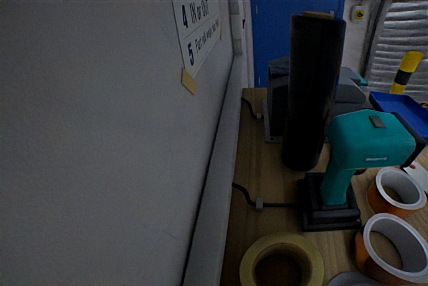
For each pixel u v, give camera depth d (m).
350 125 0.223
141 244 0.127
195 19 0.242
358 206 0.317
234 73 0.589
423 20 1.396
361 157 0.202
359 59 1.810
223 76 0.491
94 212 0.085
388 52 1.632
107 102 0.098
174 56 0.186
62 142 0.068
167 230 0.172
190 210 0.241
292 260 0.271
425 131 0.427
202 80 0.293
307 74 0.268
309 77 0.269
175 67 0.190
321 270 0.212
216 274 0.198
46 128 0.060
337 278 0.229
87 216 0.080
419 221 0.267
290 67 0.296
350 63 1.870
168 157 0.180
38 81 0.054
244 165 0.436
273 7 1.666
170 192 0.183
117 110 0.107
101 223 0.089
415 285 0.209
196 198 0.268
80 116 0.078
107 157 0.099
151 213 0.145
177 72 0.196
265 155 0.450
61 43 0.062
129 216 0.116
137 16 0.115
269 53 2.003
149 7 0.128
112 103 0.102
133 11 0.109
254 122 0.546
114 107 0.104
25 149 0.051
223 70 0.490
